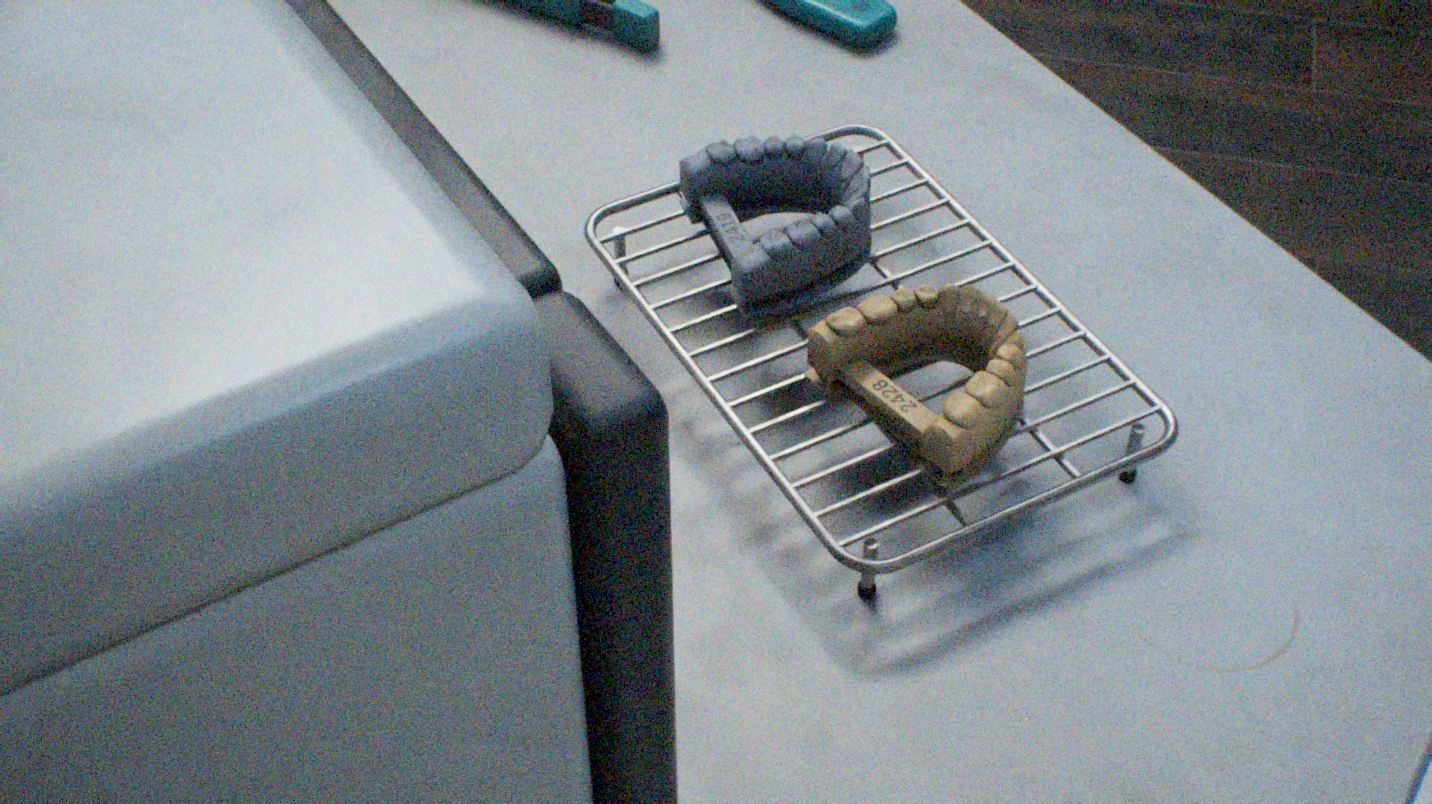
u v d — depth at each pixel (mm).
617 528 237
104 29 242
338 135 226
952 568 506
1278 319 578
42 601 189
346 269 208
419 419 203
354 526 208
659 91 666
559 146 642
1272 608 496
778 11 703
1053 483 529
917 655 485
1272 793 455
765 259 532
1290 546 512
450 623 229
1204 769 460
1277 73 2083
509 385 207
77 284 206
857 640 488
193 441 191
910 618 494
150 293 205
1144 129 2008
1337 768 460
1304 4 2183
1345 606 496
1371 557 509
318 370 197
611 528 237
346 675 224
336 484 202
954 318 520
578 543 242
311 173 220
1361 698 475
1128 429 544
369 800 244
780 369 562
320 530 205
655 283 591
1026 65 677
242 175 220
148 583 196
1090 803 453
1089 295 586
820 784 457
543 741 258
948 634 490
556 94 664
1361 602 497
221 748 220
